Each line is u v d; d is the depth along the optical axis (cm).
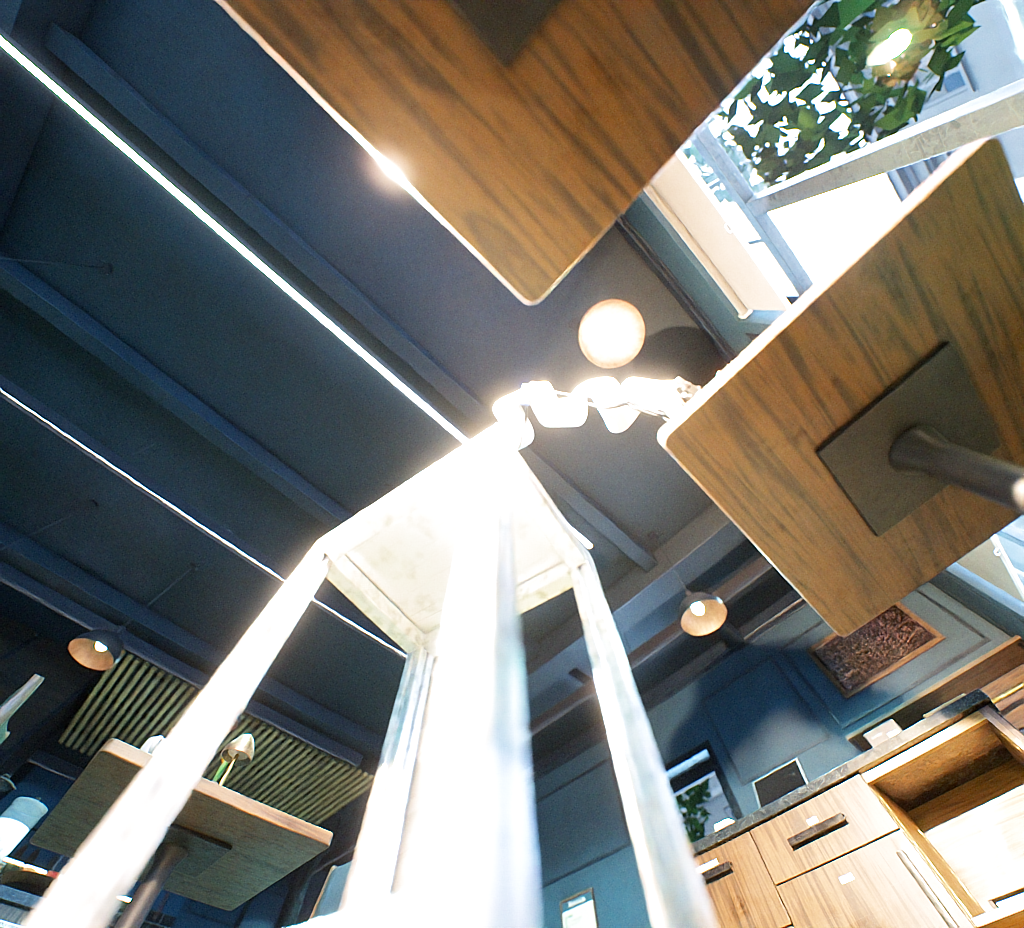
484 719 18.2
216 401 293.2
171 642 365.3
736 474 62.3
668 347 289.0
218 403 293.9
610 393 88.5
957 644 265.1
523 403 110.7
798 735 302.3
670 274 252.5
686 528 345.8
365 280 265.5
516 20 39.7
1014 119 75.3
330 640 388.6
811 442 60.6
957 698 129.0
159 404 292.5
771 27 41.0
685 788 355.2
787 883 127.6
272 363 284.1
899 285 51.9
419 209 250.4
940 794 143.0
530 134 44.5
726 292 218.7
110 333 270.0
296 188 242.8
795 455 61.4
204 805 95.0
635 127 44.5
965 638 263.8
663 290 273.8
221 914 475.1
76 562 346.1
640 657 348.1
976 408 58.2
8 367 277.4
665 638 341.5
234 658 45.3
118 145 197.6
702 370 296.1
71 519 328.6
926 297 52.6
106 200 240.0
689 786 354.1
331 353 283.1
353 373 289.1
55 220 242.8
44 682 351.0
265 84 221.3
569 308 276.9
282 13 39.4
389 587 74.6
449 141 44.6
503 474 50.5
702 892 29.6
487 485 43.9
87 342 258.1
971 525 68.2
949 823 137.0
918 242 49.8
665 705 407.0
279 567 309.0
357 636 387.1
